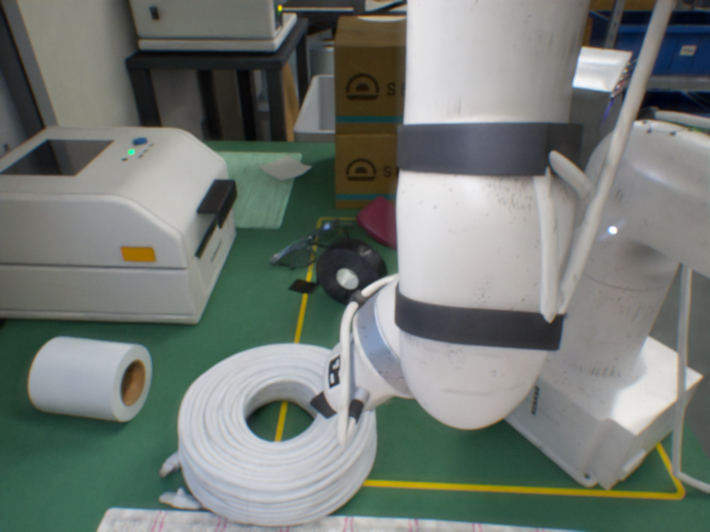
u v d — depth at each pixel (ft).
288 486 1.238
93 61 3.067
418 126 0.716
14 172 1.824
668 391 1.401
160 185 1.846
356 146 2.542
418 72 0.767
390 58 2.315
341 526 1.338
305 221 2.643
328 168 3.167
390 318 1.078
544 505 1.397
